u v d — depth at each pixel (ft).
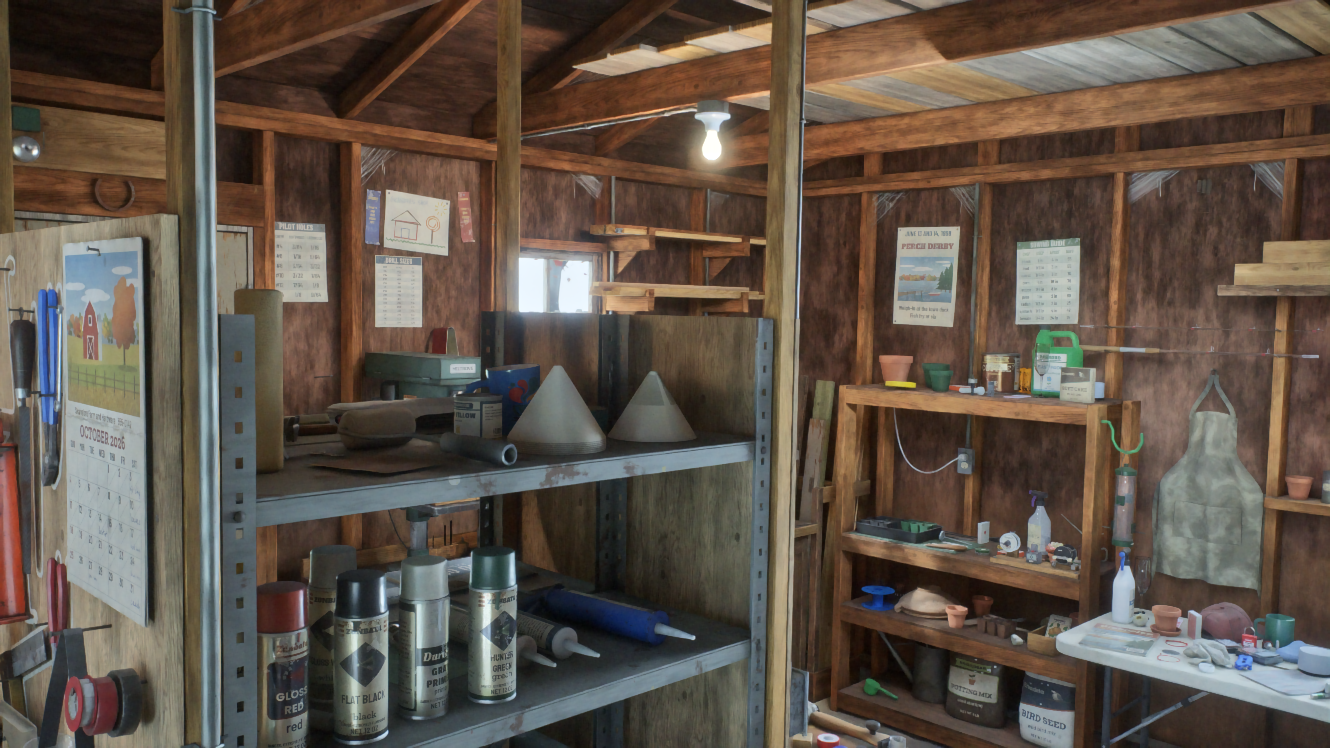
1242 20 9.365
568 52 12.752
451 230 13.877
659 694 6.715
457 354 13.595
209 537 3.581
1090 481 12.958
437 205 13.704
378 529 13.392
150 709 3.702
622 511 6.665
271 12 9.154
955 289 16.113
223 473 3.711
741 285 17.925
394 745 4.323
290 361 12.453
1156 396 14.083
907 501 16.854
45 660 4.597
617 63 11.360
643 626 5.597
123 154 10.747
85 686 3.543
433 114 13.590
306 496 3.945
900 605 15.264
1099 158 14.222
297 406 12.546
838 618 15.721
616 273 15.444
